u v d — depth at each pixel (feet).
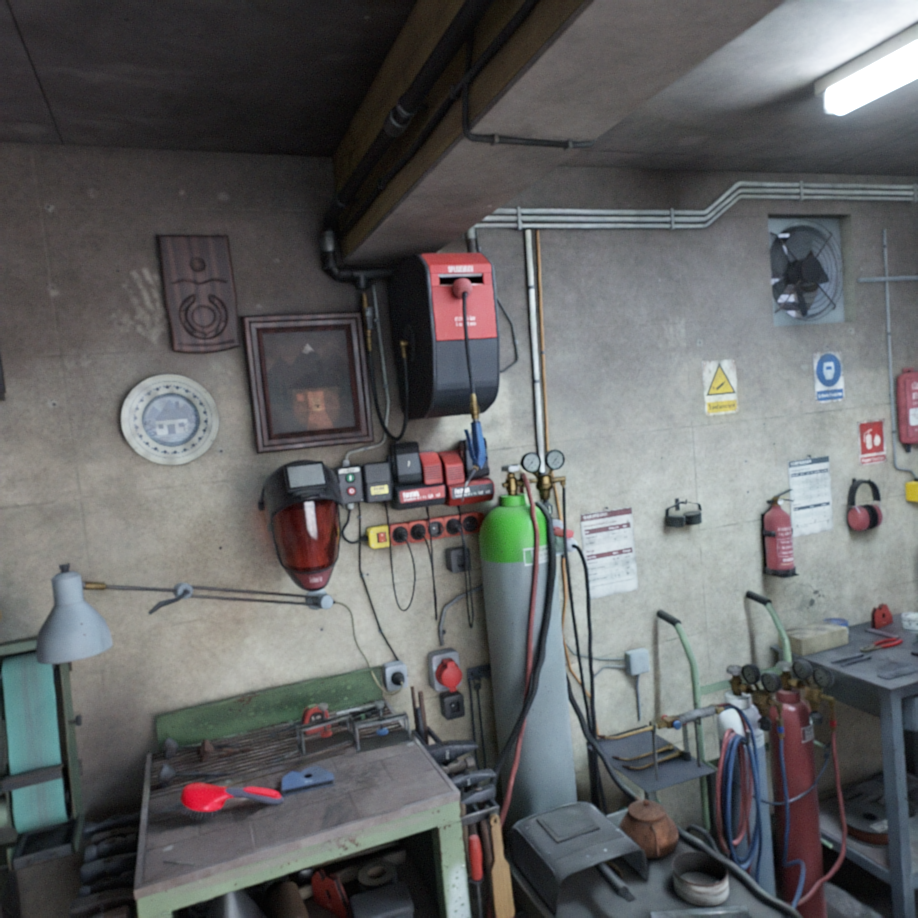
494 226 7.644
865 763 9.899
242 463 6.850
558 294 8.002
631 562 8.442
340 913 5.677
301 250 6.986
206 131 6.212
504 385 7.802
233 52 4.972
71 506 6.349
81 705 6.428
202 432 6.660
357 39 4.946
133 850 5.587
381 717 6.316
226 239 6.643
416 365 6.582
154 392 6.505
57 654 5.176
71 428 6.330
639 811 6.101
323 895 5.800
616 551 8.363
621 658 8.411
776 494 8.987
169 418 6.590
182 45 4.830
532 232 7.864
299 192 6.963
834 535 9.579
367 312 6.983
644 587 8.532
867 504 9.567
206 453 6.732
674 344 8.577
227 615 6.845
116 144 6.322
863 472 9.729
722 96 6.506
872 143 8.277
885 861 8.180
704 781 8.103
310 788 5.627
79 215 6.304
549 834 5.930
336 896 5.687
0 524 6.164
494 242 7.708
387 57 5.201
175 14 4.475
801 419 9.315
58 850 5.532
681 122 7.030
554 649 7.090
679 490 8.670
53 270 6.246
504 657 7.077
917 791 9.464
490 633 7.215
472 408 6.103
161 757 6.465
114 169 6.390
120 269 6.429
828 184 9.264
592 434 8.214
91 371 6.372
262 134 6.376
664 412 8.557
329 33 4.839
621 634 8.437
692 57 3.417
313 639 7.145
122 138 6.209
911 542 10.090
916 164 9.310
